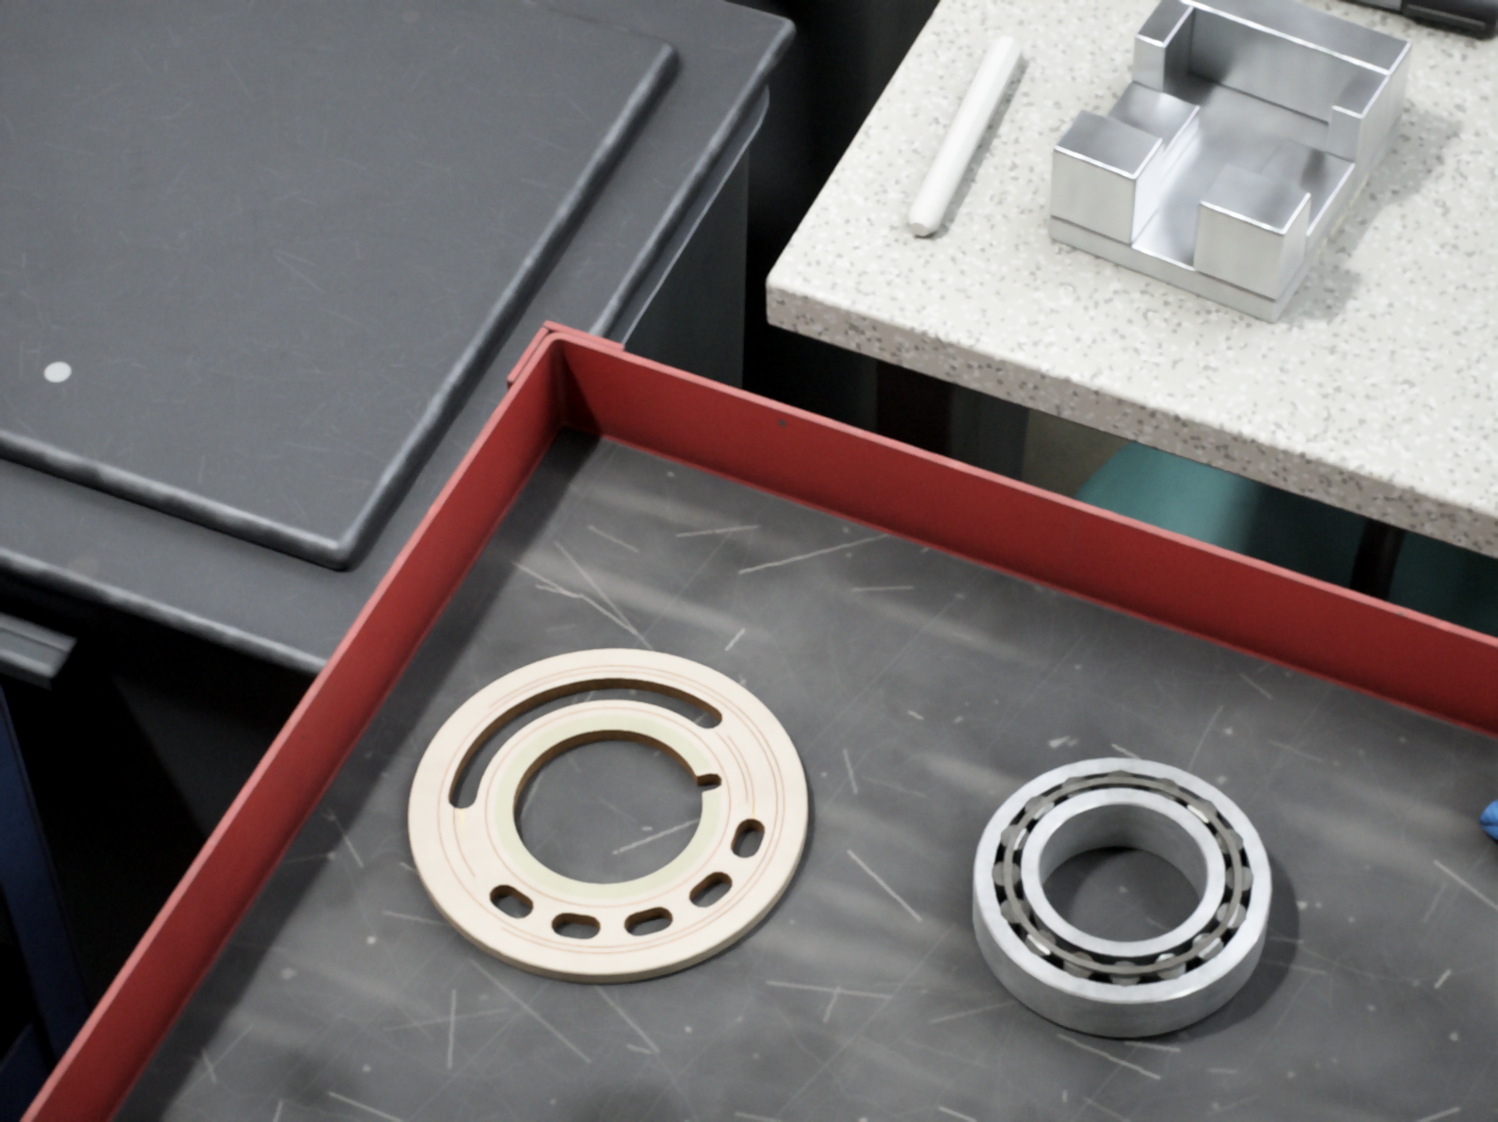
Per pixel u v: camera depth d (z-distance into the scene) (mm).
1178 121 1385
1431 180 1396
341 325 1479
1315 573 1698
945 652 1242
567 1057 1149
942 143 1403
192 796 1533
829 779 1211
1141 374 1340
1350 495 1321
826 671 1239
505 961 1169
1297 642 1226
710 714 1229
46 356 1473
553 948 1166
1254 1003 1155
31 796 1441
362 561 1419
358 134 1545
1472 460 1311
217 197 1525
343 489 1426
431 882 1183
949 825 1199
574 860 1194
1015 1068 1142
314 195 1524
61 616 1463
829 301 1367
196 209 1521
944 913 1178
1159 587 1236
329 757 1211
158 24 1590
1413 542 1704
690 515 1282
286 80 1566
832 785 1210
